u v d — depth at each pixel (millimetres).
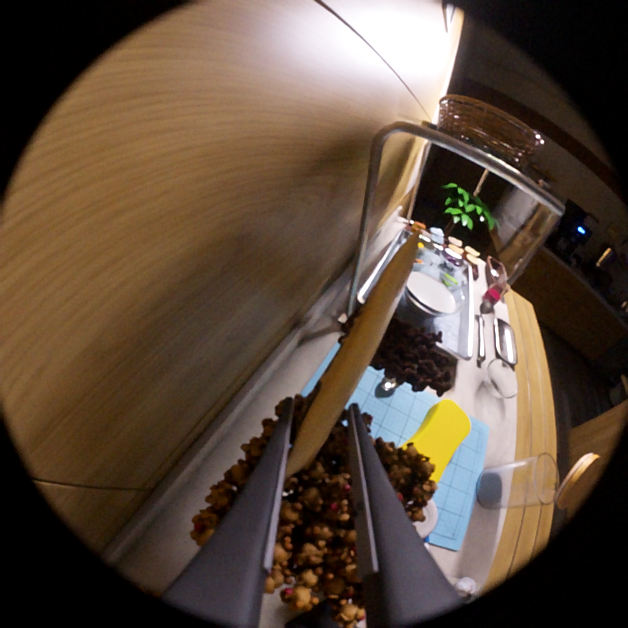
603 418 843
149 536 193
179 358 181
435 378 182
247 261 209
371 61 173
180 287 148
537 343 728
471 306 612
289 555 73
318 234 332
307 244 315
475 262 825
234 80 88
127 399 136
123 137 62
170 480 232
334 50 124
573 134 1068
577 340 1831
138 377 141
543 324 2141
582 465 137
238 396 344
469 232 2631
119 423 133
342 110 197
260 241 211
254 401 400
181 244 130
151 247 110
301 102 144
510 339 624
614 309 1315
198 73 69
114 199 76
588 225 1493
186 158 99
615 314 1295
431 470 116
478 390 483
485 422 424
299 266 330
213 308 196
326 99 165
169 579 151
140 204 90
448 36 328
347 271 608
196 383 224
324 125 189
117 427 131
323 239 361
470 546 231
